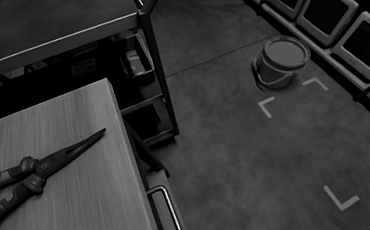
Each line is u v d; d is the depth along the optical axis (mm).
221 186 1054
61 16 486
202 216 985
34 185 240
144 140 1024
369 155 1071
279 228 931
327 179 1026
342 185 1005
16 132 306
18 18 501
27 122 315
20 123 315
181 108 1333
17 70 1079
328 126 1181
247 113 1273
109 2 502
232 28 1730
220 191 1041
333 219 930
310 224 928
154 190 316
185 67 1527
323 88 1327
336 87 1323
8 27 483
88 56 916
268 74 1266
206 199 1026
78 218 234
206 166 1117
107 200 243
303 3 1372
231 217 972
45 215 239
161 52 1638
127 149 279
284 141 1155
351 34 1125
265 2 1732
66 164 272
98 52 925
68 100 332
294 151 1119
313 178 1035
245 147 1156
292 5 1431
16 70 1070
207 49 1613
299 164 1079
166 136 1063
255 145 1157
